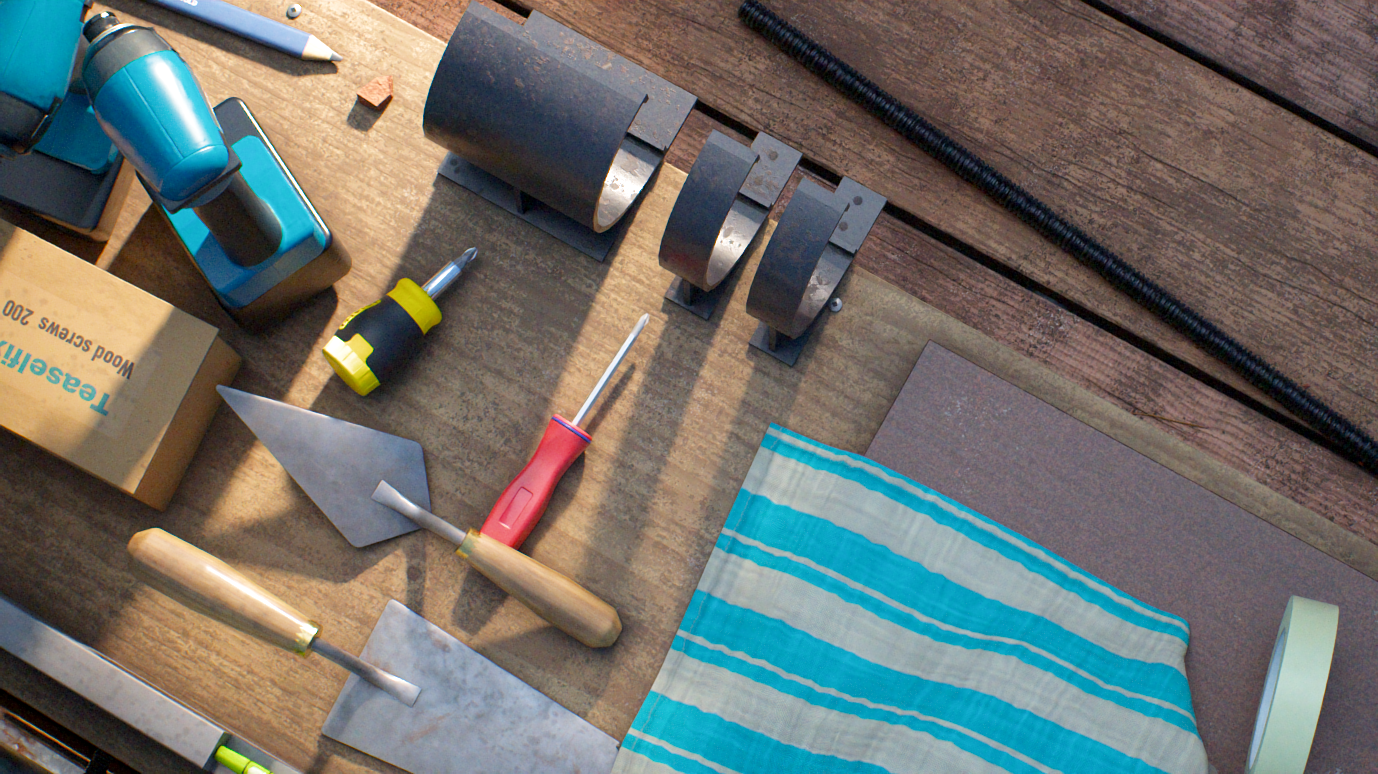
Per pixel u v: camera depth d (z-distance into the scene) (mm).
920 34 2802
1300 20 2800
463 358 1936
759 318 1868
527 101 1840
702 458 1922
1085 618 1873
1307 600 1807
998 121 2786
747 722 1869
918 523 1893
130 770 2685
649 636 1902
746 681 1875
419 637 1899
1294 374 2740
